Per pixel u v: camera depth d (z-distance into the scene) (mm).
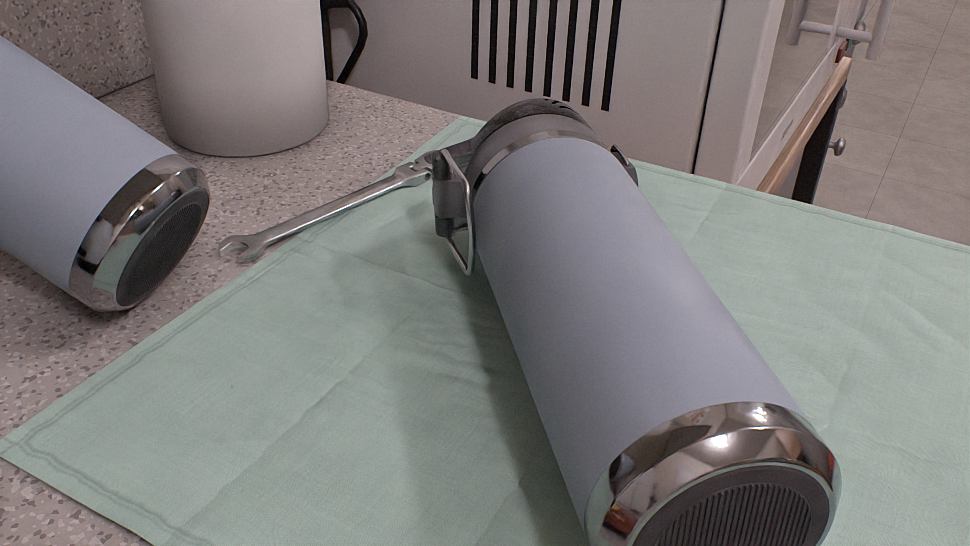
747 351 286
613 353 285
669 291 304
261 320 416
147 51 644
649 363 275
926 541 320
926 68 3228
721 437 247
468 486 335
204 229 483
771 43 598
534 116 423
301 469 339
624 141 659
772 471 250
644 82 628
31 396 371
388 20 713
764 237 490
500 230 375
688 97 617
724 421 251
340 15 735
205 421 360
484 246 391
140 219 371
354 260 460
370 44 734
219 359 392
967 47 3423
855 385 389
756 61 582
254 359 392
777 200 525
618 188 368
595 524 263
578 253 329
